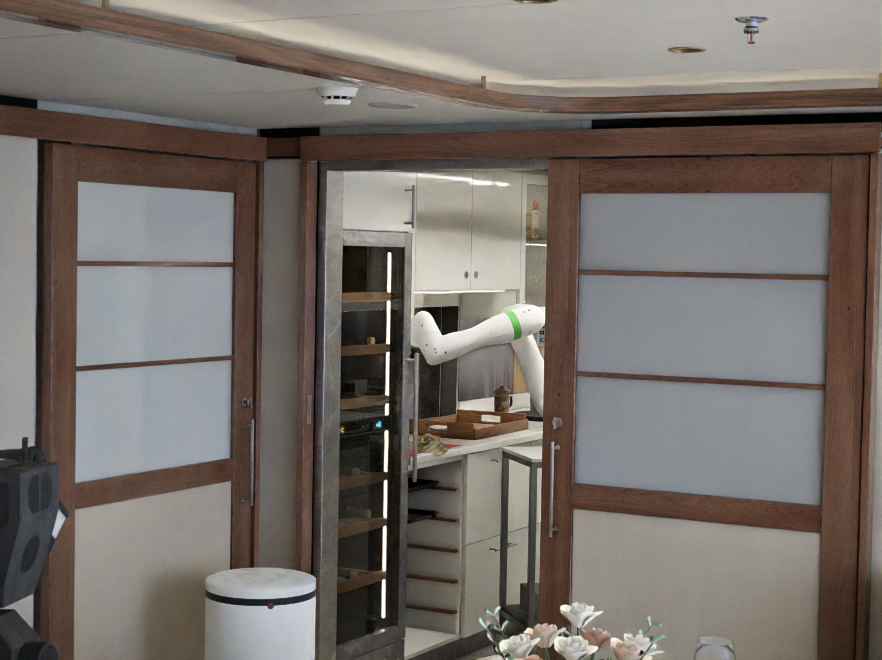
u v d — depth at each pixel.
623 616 5.099
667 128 4.950
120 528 5.151
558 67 3.770
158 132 5.193
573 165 5.132
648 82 4.050
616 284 5.087
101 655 5.094
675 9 2.869
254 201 5.696
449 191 7.177
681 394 5.000
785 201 4.814
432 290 7.081
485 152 5.259
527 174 7.841
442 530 6.902
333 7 2.920
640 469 5.065
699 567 4.971
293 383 5.741
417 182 6.931
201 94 4.569
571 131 5.107
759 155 4.885
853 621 4.733
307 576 5.140
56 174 4.828
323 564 5.728
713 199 4.960
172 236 5.334
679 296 4.986
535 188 8.395
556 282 5.172
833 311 4.737
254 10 2.974
